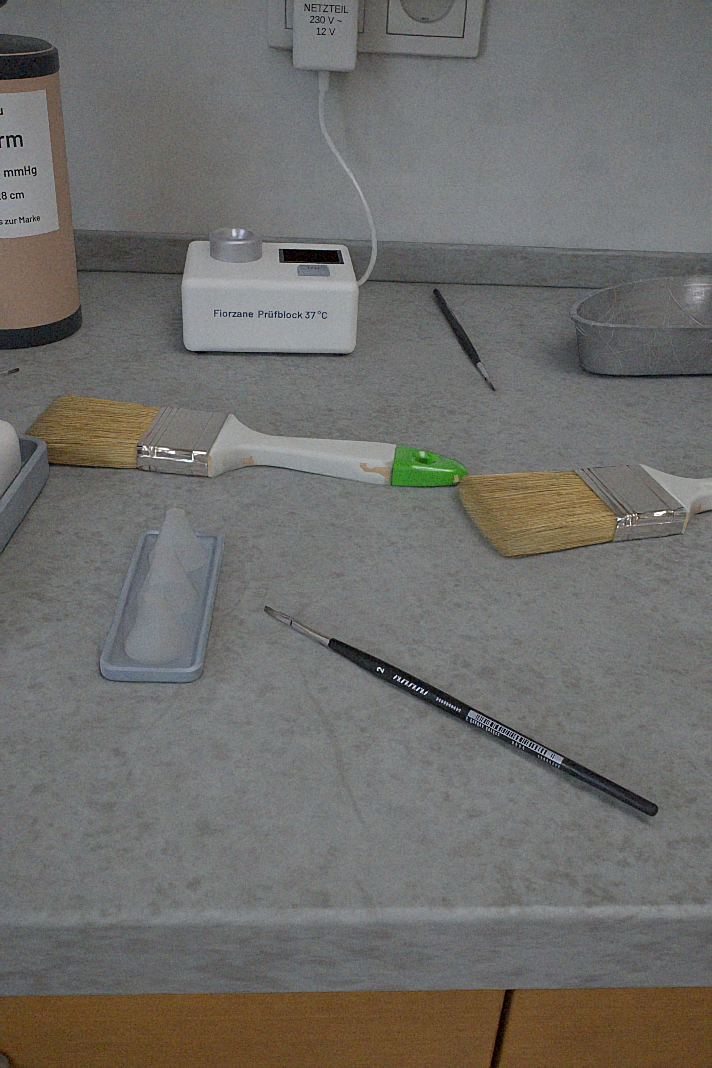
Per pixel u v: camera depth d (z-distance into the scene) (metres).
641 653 0.422
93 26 0.735
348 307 0.656
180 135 0.776
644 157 0.801
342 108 0.772
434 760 0.363
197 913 0.305
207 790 0.346
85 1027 0.367
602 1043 0.388
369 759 0.362
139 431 0.538
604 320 0.702
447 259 0.807
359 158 0.791
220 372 0.645
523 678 0.405
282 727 0.374
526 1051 0.388
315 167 0.793
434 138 0.786
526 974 0.324
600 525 0.486
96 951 0.308
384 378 0.650
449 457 0.562
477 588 0.456
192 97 0.762
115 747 0.361
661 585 0.466
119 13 0.732
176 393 0.615
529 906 0.313
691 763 0.369
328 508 0.509
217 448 0.526
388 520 0.502
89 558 0.460
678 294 0.731
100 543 0.471
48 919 0.301
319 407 0.609
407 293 0.793
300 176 0.796
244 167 0.790
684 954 0.323
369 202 0.808
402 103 0.772
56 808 0.335
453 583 0.458
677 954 0.323
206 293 0.643
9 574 0.447
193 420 0.551
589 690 0.400
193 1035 0.373
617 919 0.313
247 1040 0.376
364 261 0.804
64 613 0.425
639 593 0.459
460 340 0.705
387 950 0.315
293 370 0.654
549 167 0.802
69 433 0.532
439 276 0.813
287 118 0.773
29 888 0.308
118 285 0.774
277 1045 0.378
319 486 0.527
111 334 0.690
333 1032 0.376
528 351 0.703
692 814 0.348
